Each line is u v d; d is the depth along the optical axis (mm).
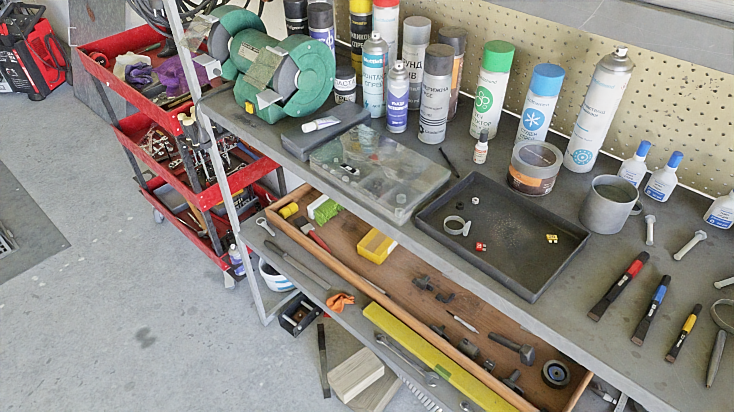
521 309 801
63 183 2805
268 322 2100
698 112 920
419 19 1122
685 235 920
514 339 1341
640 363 729
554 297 818
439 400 1225
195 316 2135
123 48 2049
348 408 1831
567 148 1058
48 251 2416
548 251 890
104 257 2389
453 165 1081
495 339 1316
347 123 1136
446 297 1446
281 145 1141
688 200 991
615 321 783
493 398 1206
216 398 1863
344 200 1020
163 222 2565
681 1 429
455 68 1104
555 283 840
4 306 2181
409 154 1112
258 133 1178
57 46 3416
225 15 1155
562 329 773
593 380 1261
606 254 887
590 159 1032
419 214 930
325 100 1287
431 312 1408
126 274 2310
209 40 1182
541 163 969
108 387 1899
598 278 847
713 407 680
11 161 2960
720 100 884
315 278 1497
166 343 2038
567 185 1029
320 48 1079
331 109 1181
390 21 1143
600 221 905
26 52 3203
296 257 1575
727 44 413
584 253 889
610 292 808
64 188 2772
